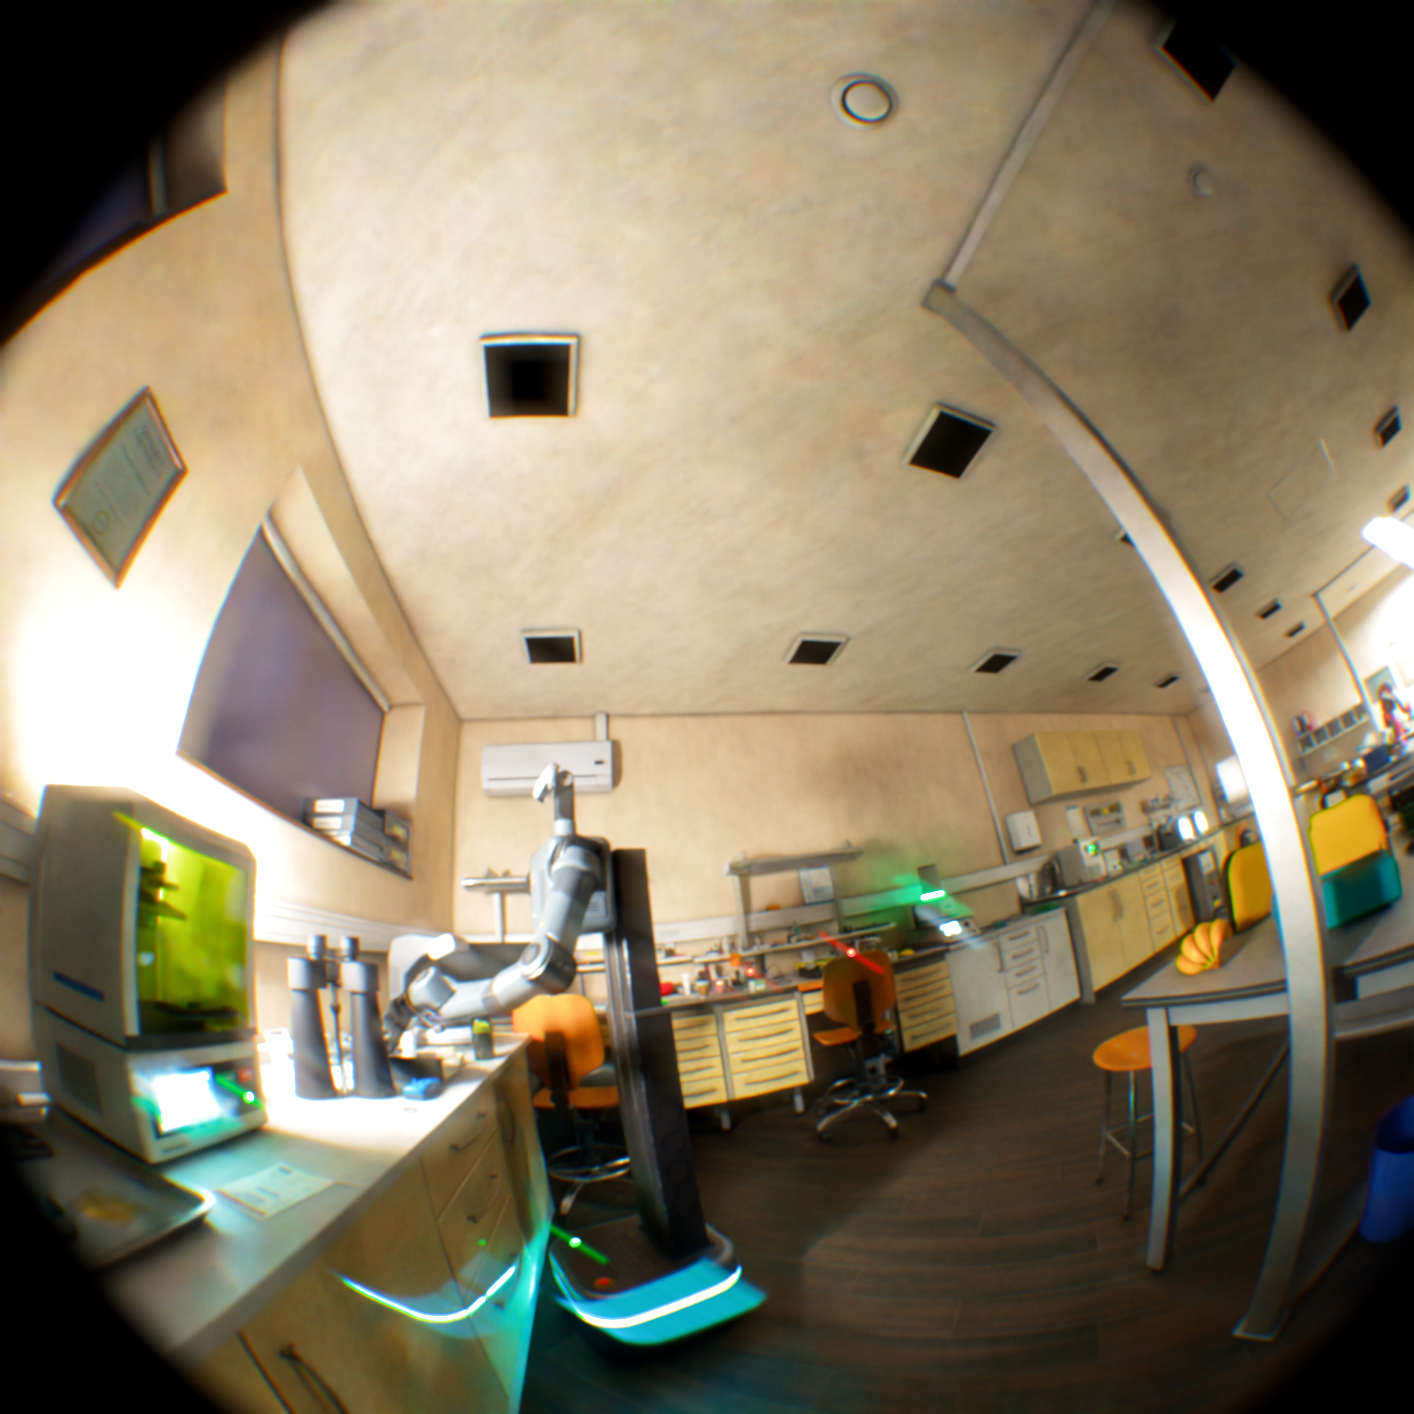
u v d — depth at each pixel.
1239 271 0.596
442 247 0.716
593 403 1.331
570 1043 1.603
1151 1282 0.395
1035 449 1.635
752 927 3.003
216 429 0.559
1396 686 2.264
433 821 2.442
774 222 0.850
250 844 0.866
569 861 0.974
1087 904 3.080
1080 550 2.263
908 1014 2.451
